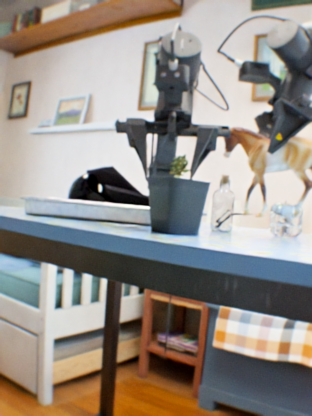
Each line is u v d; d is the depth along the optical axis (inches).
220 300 16.18
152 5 95.42
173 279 17.48
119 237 18.75
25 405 61.94
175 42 23.63
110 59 110.10
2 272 72.16
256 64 25.87
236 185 87.46
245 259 15.28
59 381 68.41
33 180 125.41
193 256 16.54
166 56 23.54
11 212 28.48
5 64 139.53
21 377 66.32
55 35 118.43
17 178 130.34
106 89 110.13
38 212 27.35
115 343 47.99
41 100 125.89
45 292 62.95
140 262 18.50
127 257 18.94
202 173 92.22
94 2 100.28
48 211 27.39
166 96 24.11
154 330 97.14
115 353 48.09
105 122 108.87
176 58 23.25
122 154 105.49
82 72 116.04
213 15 92.52
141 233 21.03
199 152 23.44
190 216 22.32
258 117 28.56
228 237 23.74
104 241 19.25
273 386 61.50
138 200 29.24
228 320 64.39
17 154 131.17
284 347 57.38
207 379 68.20
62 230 20.93
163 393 73.63
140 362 80.06
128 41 106.86
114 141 107.29
